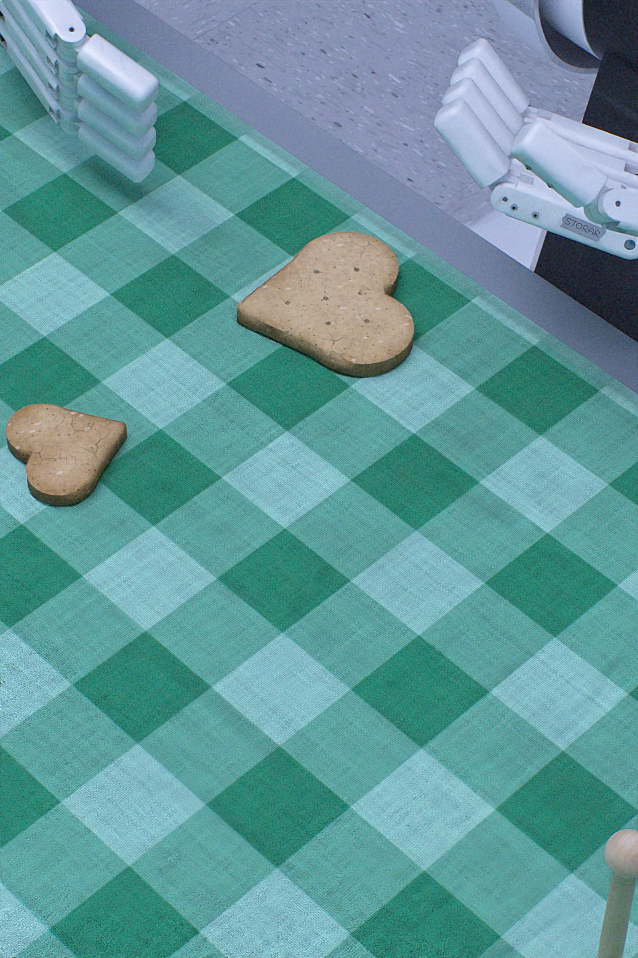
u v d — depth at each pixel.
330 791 0.732
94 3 0.993
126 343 0.859
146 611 0.778
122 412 0.837
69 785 0.732
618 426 0.837
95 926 0.699
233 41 2.115
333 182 0.921
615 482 0.819
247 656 0.766
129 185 0.916
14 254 0.889
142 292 0.877
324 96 2.066
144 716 0.750
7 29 0.879
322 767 0.738
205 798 0.730
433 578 0.789
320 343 0.848
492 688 0.760
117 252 0.891
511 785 0.735
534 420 0.838
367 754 0.742
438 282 0.884
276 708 0.753
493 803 0.731
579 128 0.850
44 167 0.922
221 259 0.890
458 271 0.888
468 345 0.862
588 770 0.739
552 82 2.085
